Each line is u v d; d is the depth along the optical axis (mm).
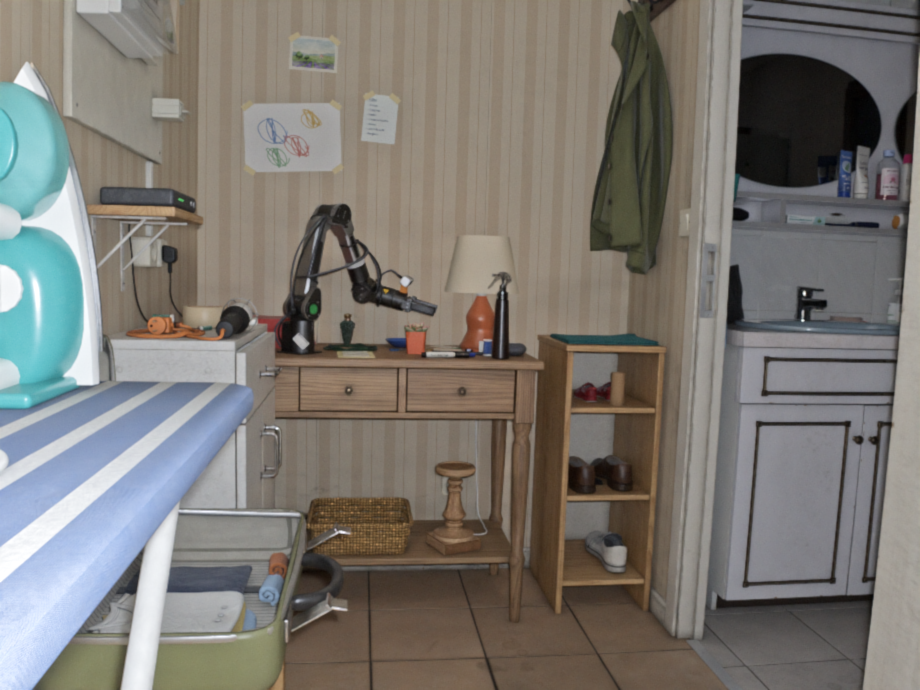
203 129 2314
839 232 2507
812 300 2380
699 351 2000
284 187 2362
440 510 2534
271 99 2329
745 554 2108
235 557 1374
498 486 2469
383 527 2128
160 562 573
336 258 2405
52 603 240
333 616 2166
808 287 2400
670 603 2109
